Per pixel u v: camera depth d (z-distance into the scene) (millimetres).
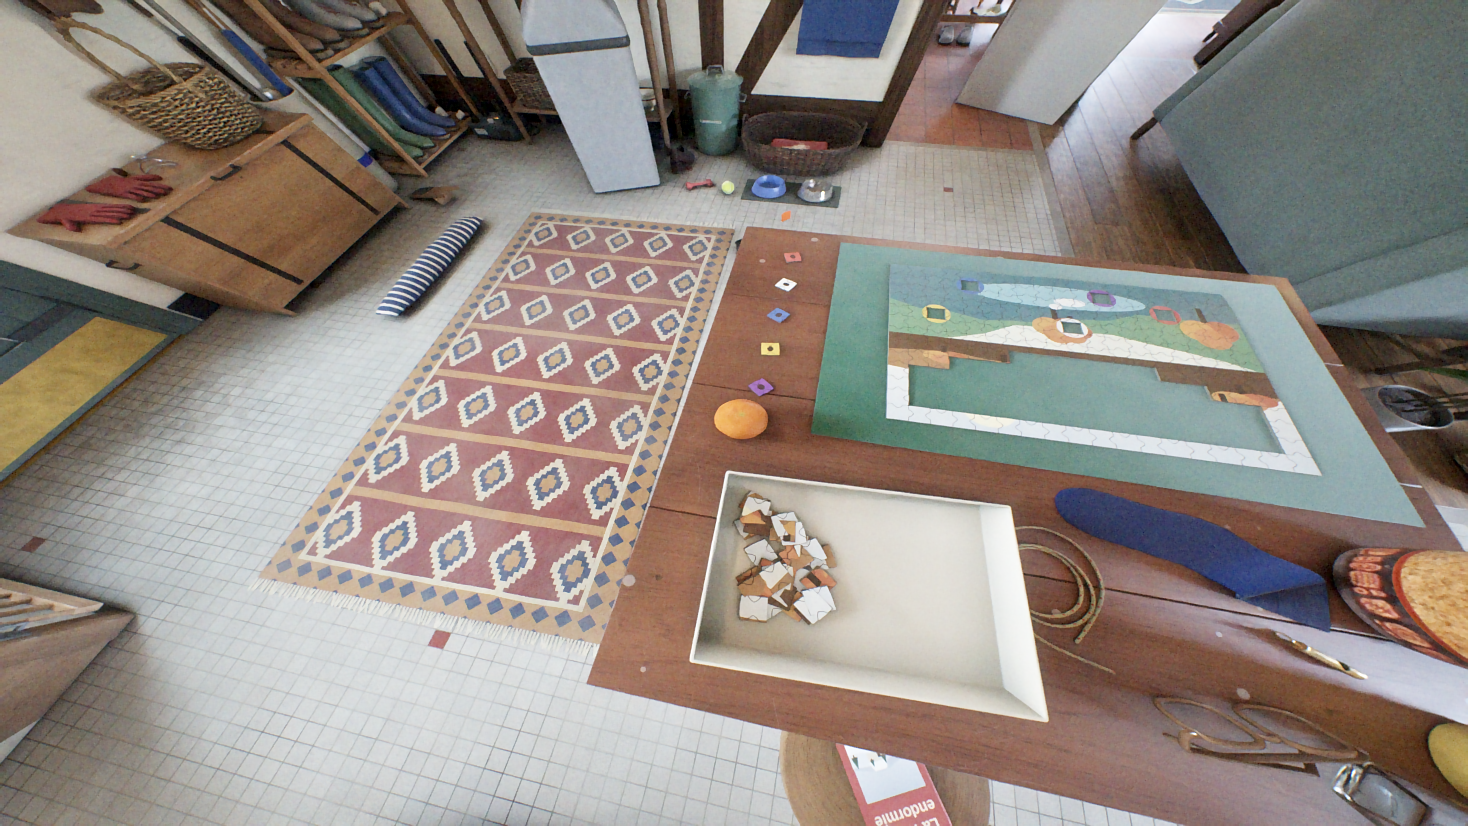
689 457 384
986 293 479
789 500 357
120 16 1080
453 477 1065
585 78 1239
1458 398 1128
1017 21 1679
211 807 745
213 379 1255
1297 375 414
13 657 760
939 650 297
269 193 1235
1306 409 393
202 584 946
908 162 1795
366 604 914
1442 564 273
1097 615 307
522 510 1016
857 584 321
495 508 1020
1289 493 351
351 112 1565
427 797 746
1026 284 485
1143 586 319
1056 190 1666
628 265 1478
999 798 729
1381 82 1029
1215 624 304
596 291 1412
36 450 1125
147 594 937
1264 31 1362
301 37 1295
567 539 977
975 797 435
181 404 1209
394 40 1754
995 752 269
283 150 1242
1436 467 1028
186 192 1062
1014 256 518
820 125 1807
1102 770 264
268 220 1249
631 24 1530
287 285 1341
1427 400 968
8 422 1070
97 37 1055
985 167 1762
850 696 287
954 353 434
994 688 282
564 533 984
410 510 1022
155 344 1294
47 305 1083
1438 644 266
